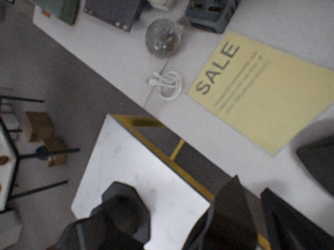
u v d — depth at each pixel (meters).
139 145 0.450
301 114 0.250
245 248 0.063
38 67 2.961
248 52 0.288
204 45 0.334
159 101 0.400
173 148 1.403
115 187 0.497
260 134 0.281
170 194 0.397
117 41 0.480
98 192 0.561
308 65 0.245
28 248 3.403
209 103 0.330
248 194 1.085
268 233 0.110
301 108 0.250
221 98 0.316
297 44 0.253
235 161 0.306
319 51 0.240
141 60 0.429
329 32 0.234
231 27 0.304
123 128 0.484
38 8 0.780
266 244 0.314
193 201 0.363
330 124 0.234
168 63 0.383
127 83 0.460
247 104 0.291
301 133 0.252
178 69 0.369
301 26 0.250
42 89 2.889
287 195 0.263
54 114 2.649
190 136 0.356
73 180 2.356
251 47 0.286
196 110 0.347
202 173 1.262
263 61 0.276
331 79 0.232
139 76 0.434
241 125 0.297
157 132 1.494
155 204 0.423
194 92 0.347
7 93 4.022
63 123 2.485
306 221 0.093
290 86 0.257
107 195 0.520
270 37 0.271
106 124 0.528
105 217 0.413
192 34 0.348
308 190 0.249
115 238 0.060
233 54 0.302
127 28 0.390
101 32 0.521
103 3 0.439
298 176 0.255
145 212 0.432
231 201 0.083
